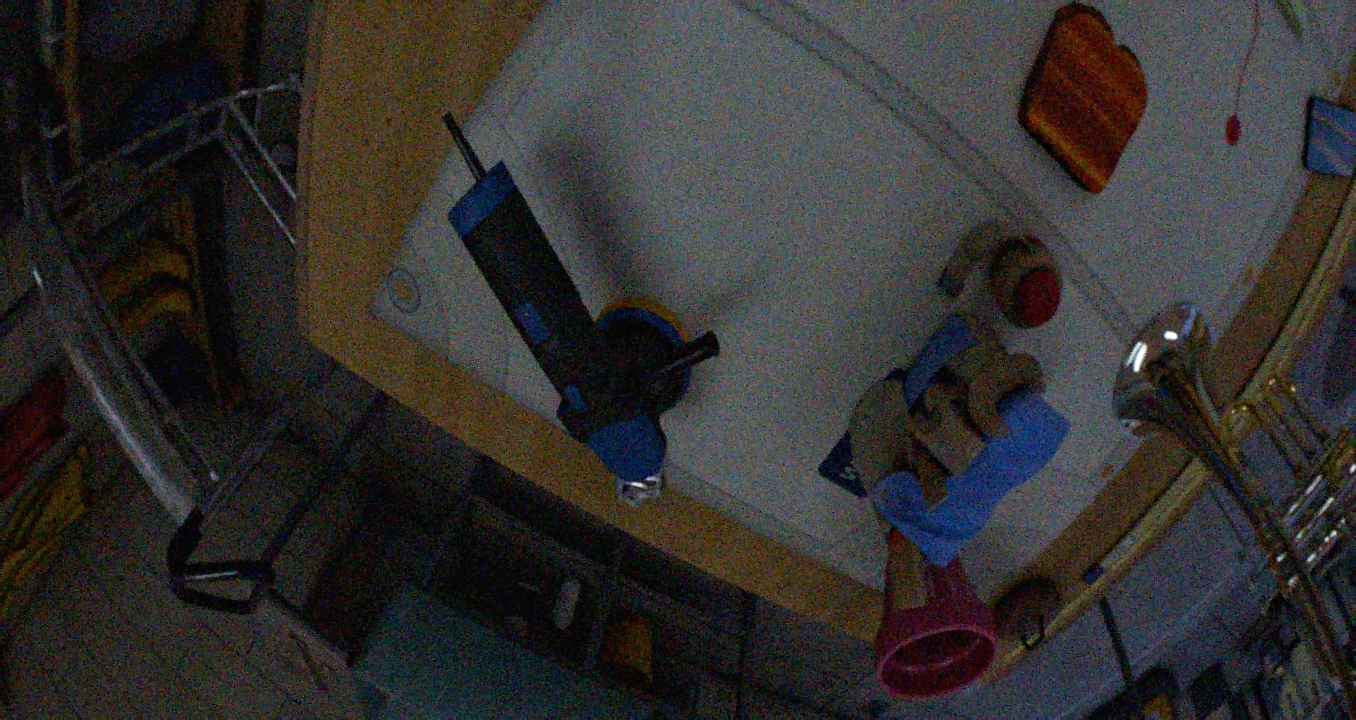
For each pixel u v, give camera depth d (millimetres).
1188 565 1526
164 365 1393
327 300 506
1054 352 395
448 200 423
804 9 307
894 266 390
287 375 1787
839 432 481
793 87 336
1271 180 241
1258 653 1621
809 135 352
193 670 1150
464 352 508
